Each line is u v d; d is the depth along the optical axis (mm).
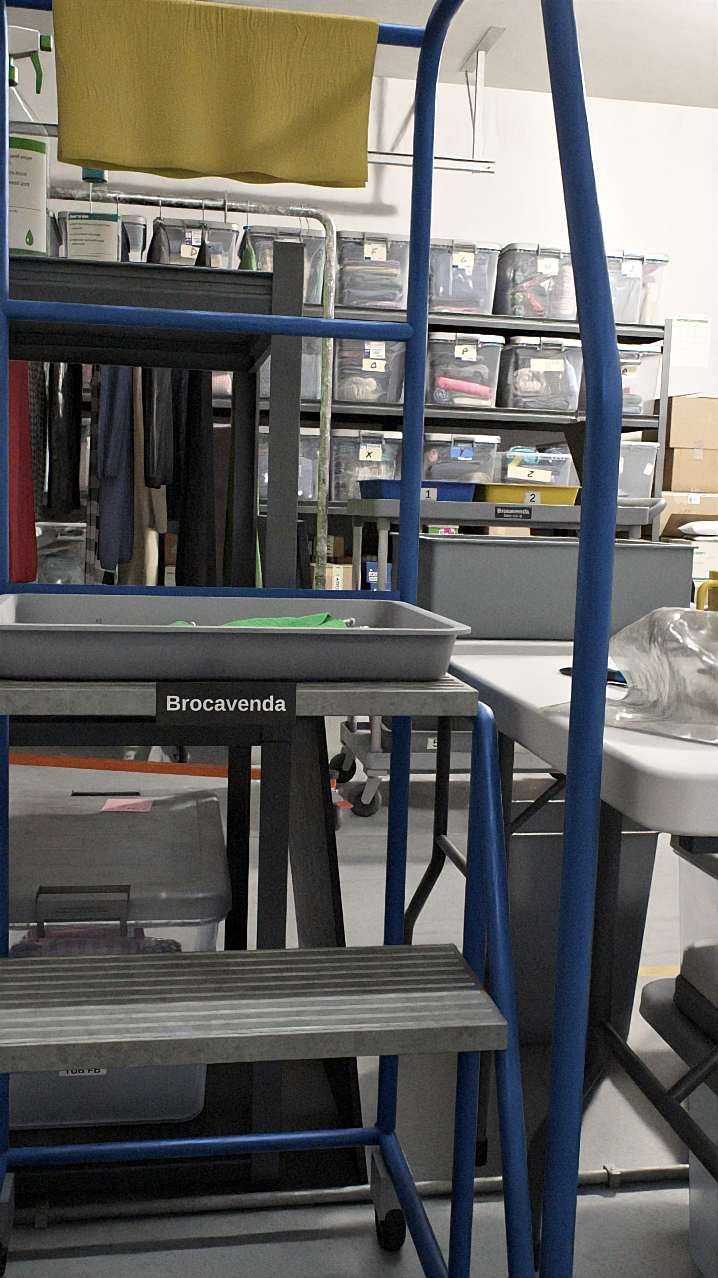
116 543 3159
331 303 3374
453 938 2500
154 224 5136
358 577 3789
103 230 1535
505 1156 964
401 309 5330
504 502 3446
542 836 1936
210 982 1008
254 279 1424
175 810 1917
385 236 5268
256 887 2789
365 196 5964
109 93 1270
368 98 1317
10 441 3121
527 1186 958
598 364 790
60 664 1010
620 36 5308
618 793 838
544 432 6263
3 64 1254
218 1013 947
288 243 1411
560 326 5462
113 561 3171
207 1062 909
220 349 1989
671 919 2662
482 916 1084
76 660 1012
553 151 6095
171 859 1650
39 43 1403
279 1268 1404
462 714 1047
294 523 1452
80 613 1297
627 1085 1882
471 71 5784
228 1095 1654
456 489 3396
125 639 1014
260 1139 1448
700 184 6246
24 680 1018
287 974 1029
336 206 5946
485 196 6064
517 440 6244
